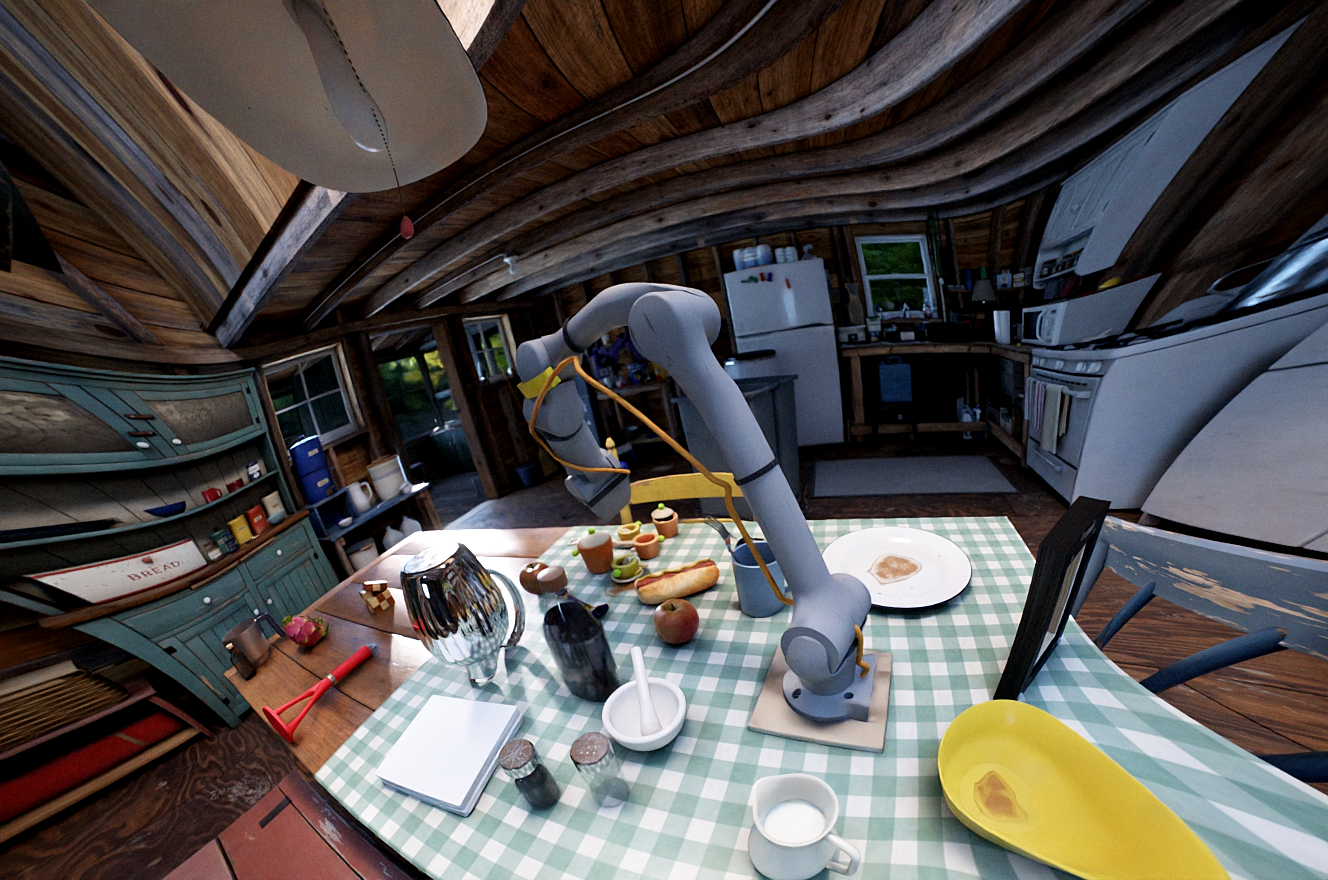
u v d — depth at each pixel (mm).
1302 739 814
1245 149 1864
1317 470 1179
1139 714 306
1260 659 957
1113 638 1058
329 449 2727
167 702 1488
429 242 2164
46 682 1315
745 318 3362
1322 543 1172
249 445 2083
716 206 2618
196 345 1856
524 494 4409
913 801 316
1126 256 2026
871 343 3380
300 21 356
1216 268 1794
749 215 3031
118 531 1433
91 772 1433
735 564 618
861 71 1193
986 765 308
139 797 1373
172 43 368
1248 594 324
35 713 1315
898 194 2435
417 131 478
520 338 4949
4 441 1311
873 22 1086
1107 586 1256
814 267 2938
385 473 2932
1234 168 1879
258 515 2085
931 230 2792
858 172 2095
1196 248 1781
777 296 3154
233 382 1762
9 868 1284
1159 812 218
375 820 401
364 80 425
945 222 2844
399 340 5471
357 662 723
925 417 3336
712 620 661
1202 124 1857
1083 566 335
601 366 4006
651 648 632
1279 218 1728
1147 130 1915
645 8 872
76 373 1384
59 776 1395
